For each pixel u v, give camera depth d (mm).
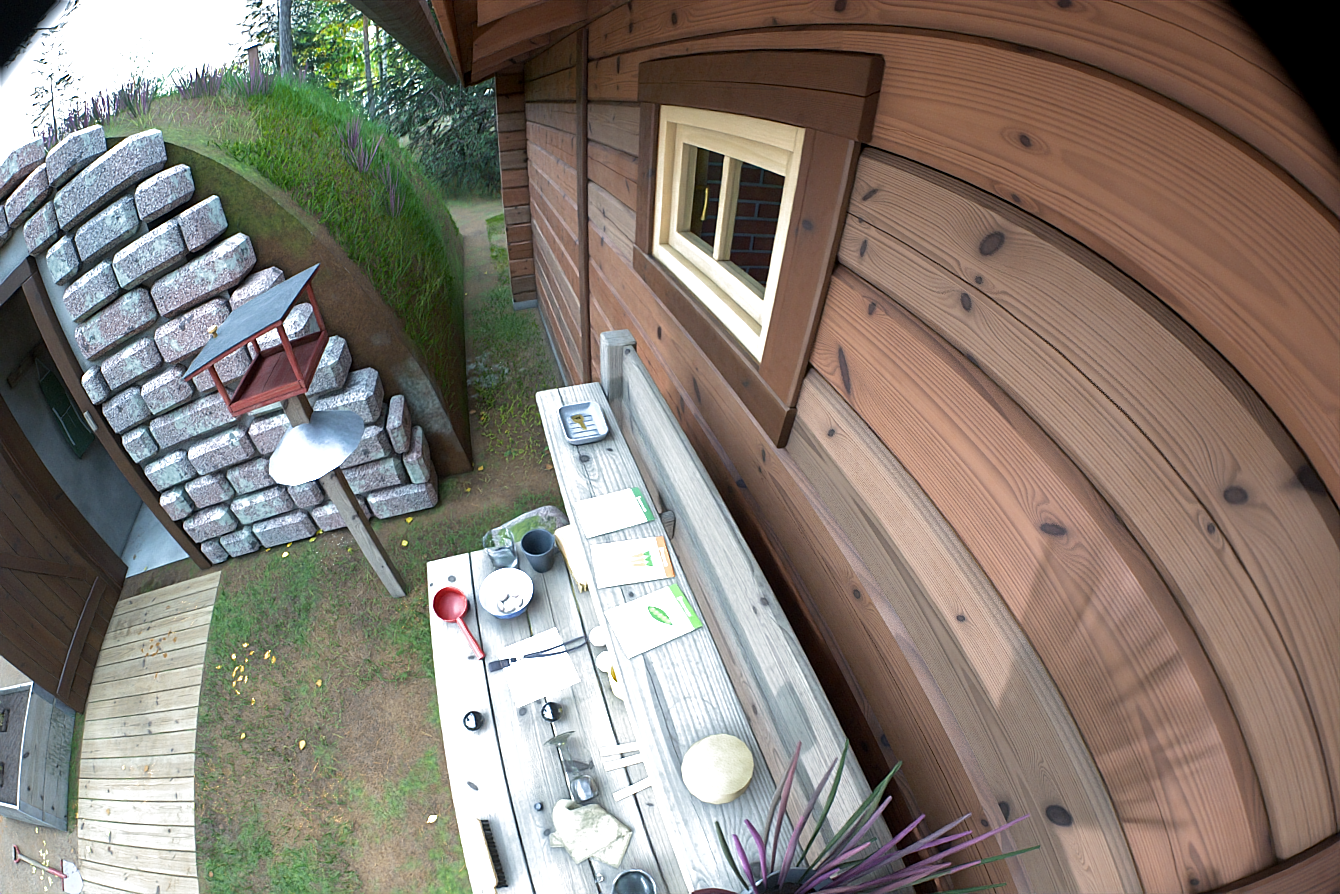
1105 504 280
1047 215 243
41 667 1145
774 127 515
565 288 2459
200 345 1326
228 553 2206
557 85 1593
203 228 1021
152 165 735
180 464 1651
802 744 506
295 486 2070
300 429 1323
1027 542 361
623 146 1079
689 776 470
